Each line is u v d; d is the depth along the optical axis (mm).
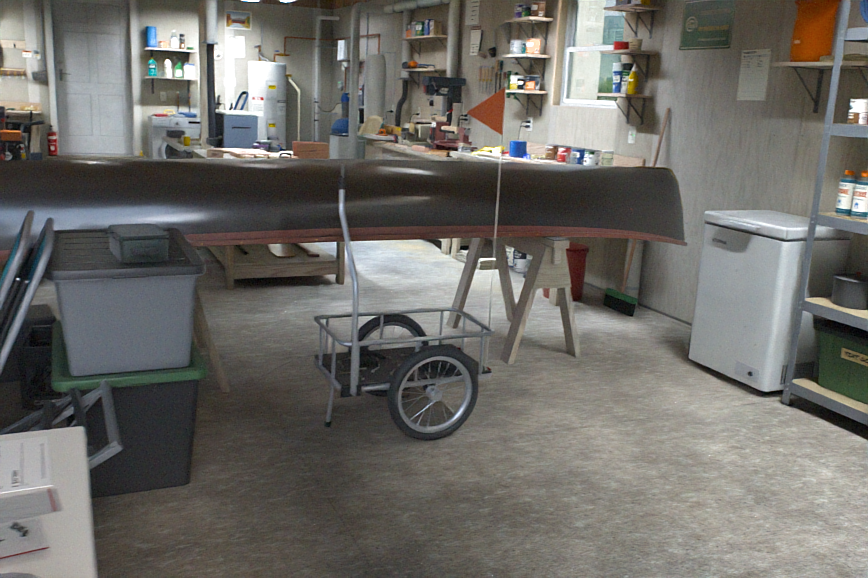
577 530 2717
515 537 2656
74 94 10772
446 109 8217
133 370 2718
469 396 3387
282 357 4302
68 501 1304
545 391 3988
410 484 2980
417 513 2777
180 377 2731
